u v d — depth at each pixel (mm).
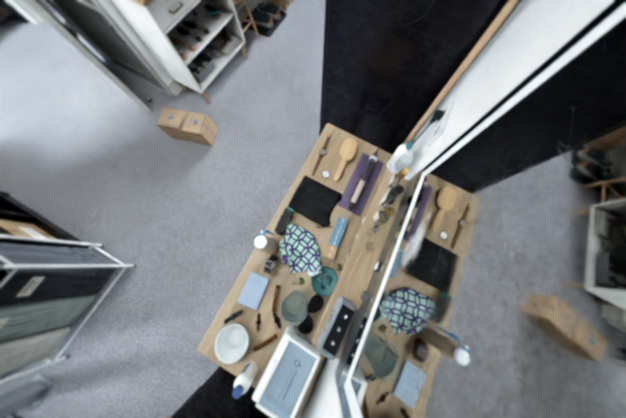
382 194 710
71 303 1161
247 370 628
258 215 1594
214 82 1932
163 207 1570
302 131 1834
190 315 1375
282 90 1950
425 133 882
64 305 1131
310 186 873
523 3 512
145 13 1177
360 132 1248
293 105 1908
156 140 1727
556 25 339
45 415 1189
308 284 771
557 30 330
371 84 931
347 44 828
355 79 949
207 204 1596
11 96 1768
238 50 2061
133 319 1350
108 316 1347
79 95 1809
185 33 1540
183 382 1270
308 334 724
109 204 1554
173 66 1545
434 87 807
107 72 1418
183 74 1576
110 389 1240
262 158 1735
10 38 1943
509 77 409
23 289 932
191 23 1560
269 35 2115
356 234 836
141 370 1275
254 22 2150
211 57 1703
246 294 738
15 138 1661
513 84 383
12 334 971
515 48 442
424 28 663
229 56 1813
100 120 1751
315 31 2198
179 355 1308
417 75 799
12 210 1418
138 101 1670
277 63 2042
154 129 1756
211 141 1711
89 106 1783
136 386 1251
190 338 1338
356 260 642
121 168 1640
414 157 874
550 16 368
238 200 1619
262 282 752
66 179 1589
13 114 1721
